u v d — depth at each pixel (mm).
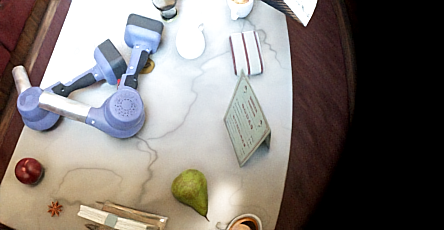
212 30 575
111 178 524
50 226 523
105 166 546
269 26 491
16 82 740
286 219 413
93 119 542
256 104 312
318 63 561
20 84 724
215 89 504
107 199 501
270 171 350
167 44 625
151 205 449
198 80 537
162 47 628
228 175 398
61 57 775
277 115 395
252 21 523
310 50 598
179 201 425
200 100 512
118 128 515
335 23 559
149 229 352
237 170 393
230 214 354
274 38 471
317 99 519
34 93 630
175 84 562
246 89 340
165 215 423
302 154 480
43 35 1338
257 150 388
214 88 507
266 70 453
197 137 475
